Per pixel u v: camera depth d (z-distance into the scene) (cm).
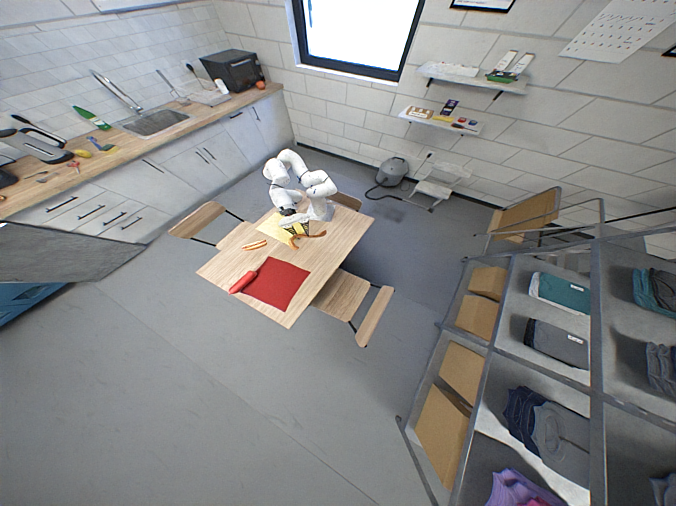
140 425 111.7
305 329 139.9
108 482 99.9
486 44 99.0
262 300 86.4
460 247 178.5
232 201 207.6
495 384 83.5
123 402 117.1
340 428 111.6
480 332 116.4
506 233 156.3
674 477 44.5
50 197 106.6
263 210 201.0
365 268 166.3
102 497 97.2
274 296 87.4
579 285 102.2
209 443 107.9
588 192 144.0
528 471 69.9
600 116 104.0
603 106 100.2
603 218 126.8
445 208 204.5
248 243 102.7
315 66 157.3
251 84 169.7
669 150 104.0
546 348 86.2
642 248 98.7
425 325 142.0
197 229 110.9
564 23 83.1
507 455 72.0
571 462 61.6
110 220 137.5
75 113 123.2
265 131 202.9
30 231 106.4
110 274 161.5
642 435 49.6
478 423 76.7
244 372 125.7
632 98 93.3
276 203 65.1
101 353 130.8
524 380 84.4
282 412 115.2
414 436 102.5
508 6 85.2
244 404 117.1
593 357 60.6
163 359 129.2
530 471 69.9
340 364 128.5
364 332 77.2
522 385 83.4
